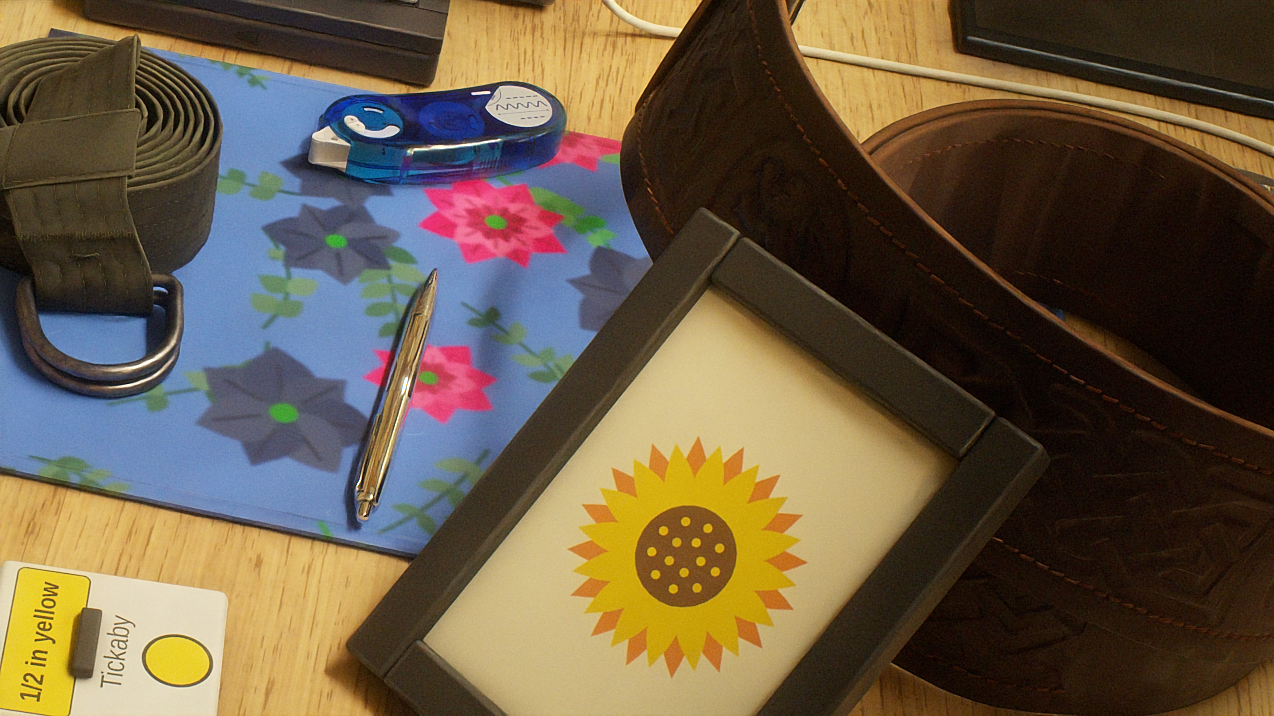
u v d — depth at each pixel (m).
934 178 0.893
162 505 0.807
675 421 0.740
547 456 0.747
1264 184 0.987
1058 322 0.699
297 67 1.004
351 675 0.762
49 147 0.860
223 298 0.886
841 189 0.738
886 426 0.712
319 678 0.760
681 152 0.808
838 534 0.708
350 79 1.002
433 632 0.751
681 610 0.720
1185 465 0.706
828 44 1.060
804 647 0.701
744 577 0.715
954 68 1.057
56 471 0.811
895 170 0.872
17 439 0.821
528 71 1.020
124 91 0.871
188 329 0.871
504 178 0.957
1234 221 0.872
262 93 0.983
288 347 0.870
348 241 0.918
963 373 0.717
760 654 0.706
